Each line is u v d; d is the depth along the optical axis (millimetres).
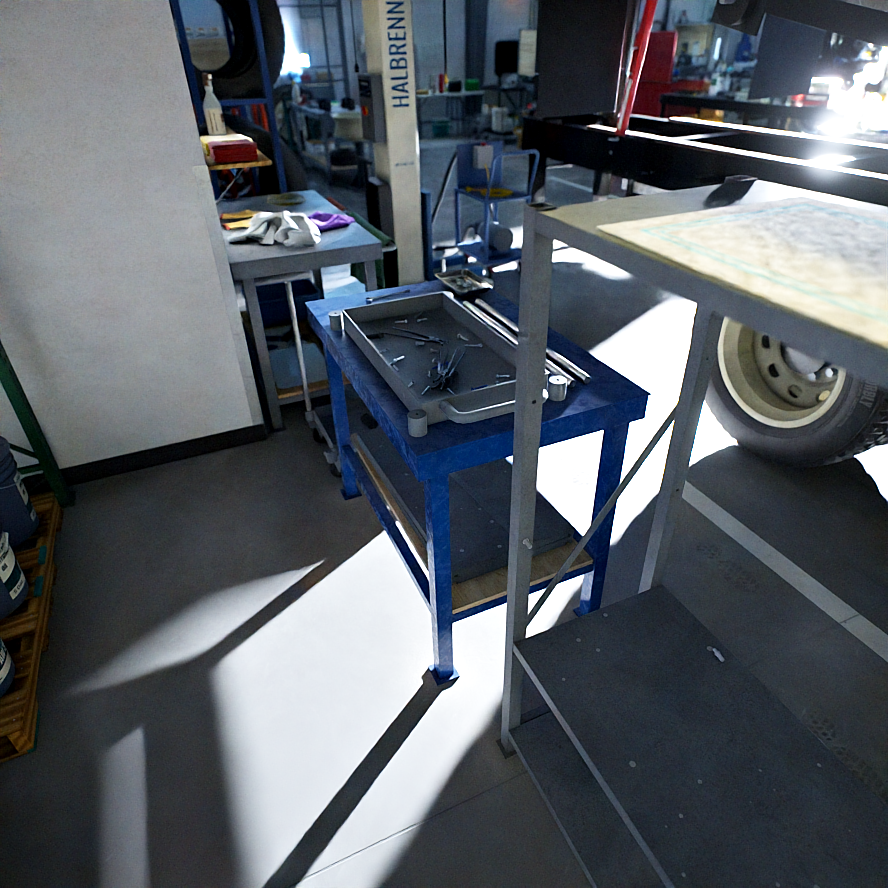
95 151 2362
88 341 2678
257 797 1731
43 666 2109
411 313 2219
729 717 1365
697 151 3827
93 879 1576
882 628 2171
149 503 2831
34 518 2496
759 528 2609
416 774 1774
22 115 2228
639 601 1643
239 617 2265
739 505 2736
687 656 1498
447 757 1813
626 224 889
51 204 2388
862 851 1145
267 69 5022
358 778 1768
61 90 2237
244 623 2241
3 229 2367
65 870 1595
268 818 1685
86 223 2464
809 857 1137
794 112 6888
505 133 11377
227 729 1902
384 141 4301
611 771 1271
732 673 1457
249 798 1730
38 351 2619
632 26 4623
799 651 2097
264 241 3005
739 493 2806
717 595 2307
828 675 2019
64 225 2438
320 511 2758
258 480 2960
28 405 2606
